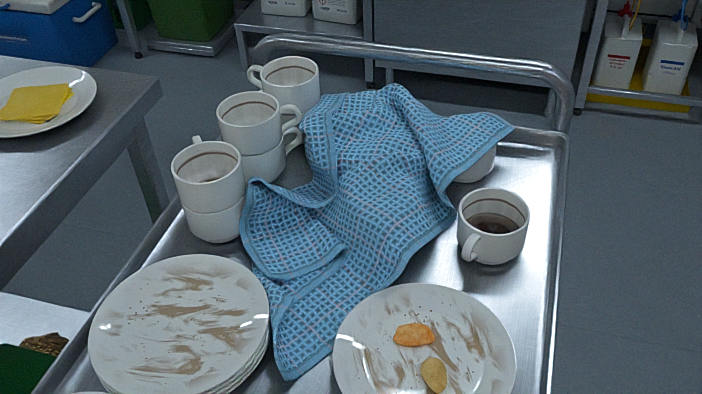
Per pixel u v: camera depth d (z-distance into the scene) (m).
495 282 0.764
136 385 0.640
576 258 1.926
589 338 1.717
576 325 1.749
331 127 0.839
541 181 0.893
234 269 0.745
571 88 0.900
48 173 0.881
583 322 1.755
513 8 2.168
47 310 1.597
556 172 0.906
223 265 0.750
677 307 1.781
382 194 0.788
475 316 0.714
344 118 0.858
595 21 2.198
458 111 2.503
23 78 1.043
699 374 1.626
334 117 0.861
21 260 0.865
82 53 2.776
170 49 2.884
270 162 0.876
